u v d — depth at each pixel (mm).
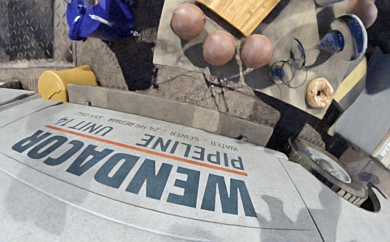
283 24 234
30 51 697
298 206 414
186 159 464
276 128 1218
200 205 331
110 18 507
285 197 436
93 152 362
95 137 420
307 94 314
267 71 305
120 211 250
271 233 302
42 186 213
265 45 218
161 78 1002
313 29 229
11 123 314
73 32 459
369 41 641
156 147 474
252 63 251
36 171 230
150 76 990
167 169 400
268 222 335
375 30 529
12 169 198
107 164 344
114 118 566
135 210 264
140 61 917
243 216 335
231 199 372
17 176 195
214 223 293
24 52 684
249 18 223
